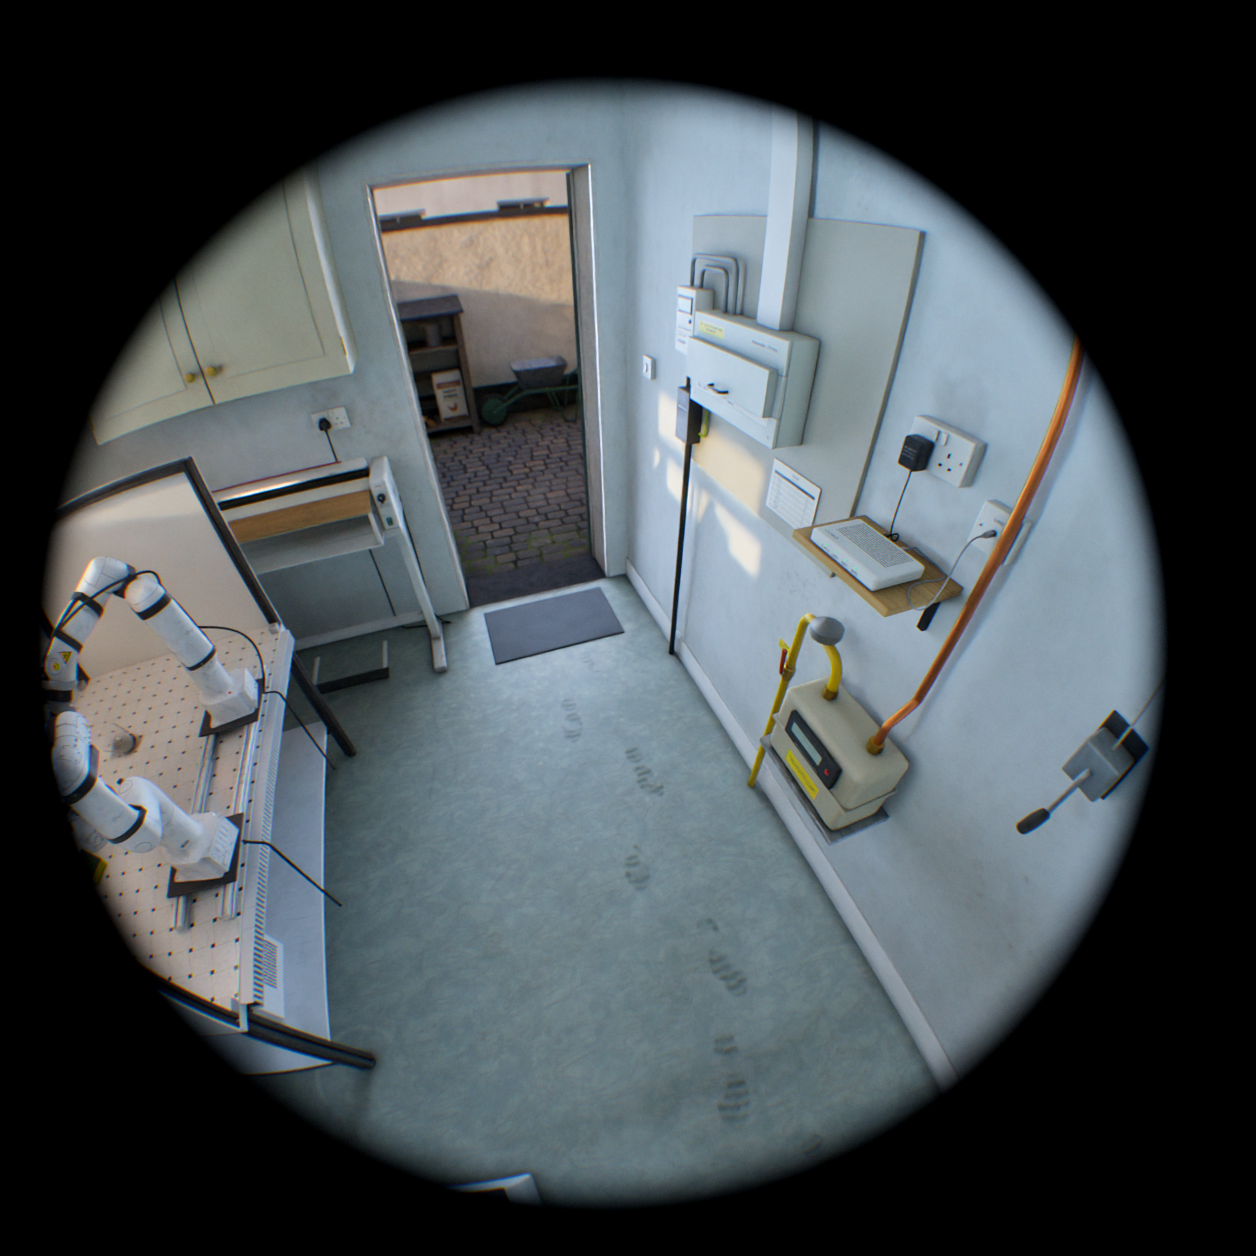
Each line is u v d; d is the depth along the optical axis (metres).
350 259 1.648
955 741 1.005
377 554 2.472
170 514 1.301
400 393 2.028
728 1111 1.193
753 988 1.433
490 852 1.799
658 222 1.611
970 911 1.032
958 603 0.926
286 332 1.452
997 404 0.738
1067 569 0.697
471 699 2.353
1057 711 0.763
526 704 2.317
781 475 1.348
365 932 1.587
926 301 0.799
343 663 2.568
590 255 1.942
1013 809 0.885
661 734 2.162
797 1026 1.343
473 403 4.793
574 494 3.892
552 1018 1.397
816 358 1.089
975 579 0.875
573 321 4.993
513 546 3.359
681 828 1.842
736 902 1.633
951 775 1.033
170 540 1.345
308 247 1.318
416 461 2.240
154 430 1.752
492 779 2.028
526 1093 1.248
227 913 0.912
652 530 2.480
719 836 1.812
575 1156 1.123
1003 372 0.708
